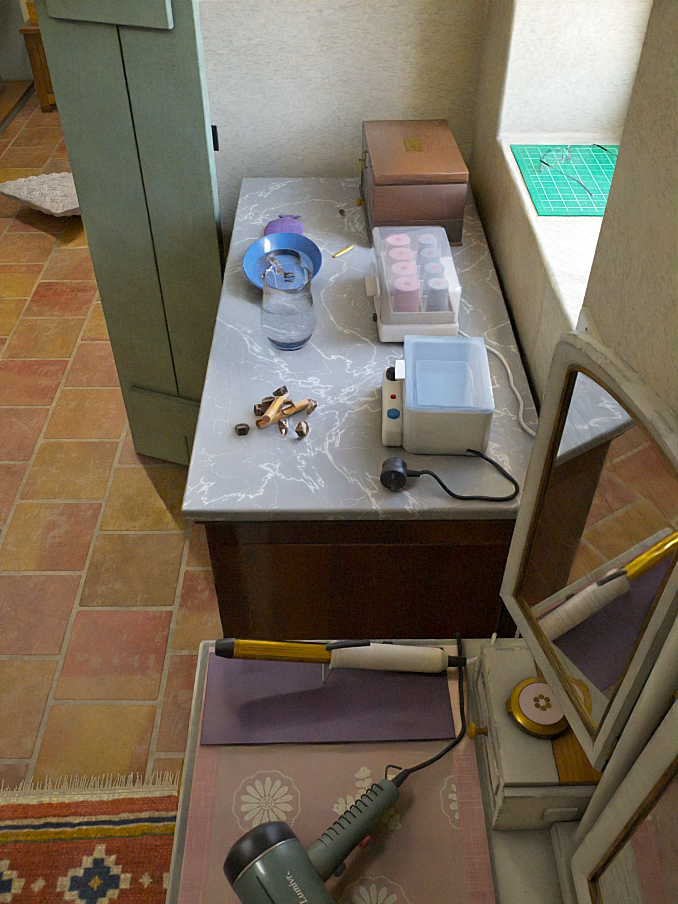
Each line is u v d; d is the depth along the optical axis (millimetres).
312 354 1354
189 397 2214
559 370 724
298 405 1236
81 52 1645
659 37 807
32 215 3617
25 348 2872
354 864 879
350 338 1388
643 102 852
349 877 869
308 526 1149
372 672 1046
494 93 1637
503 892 859
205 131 1670
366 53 1753
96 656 1950
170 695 1875
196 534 2235
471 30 1722
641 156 860
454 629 1320
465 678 1049
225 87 1799
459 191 1545
